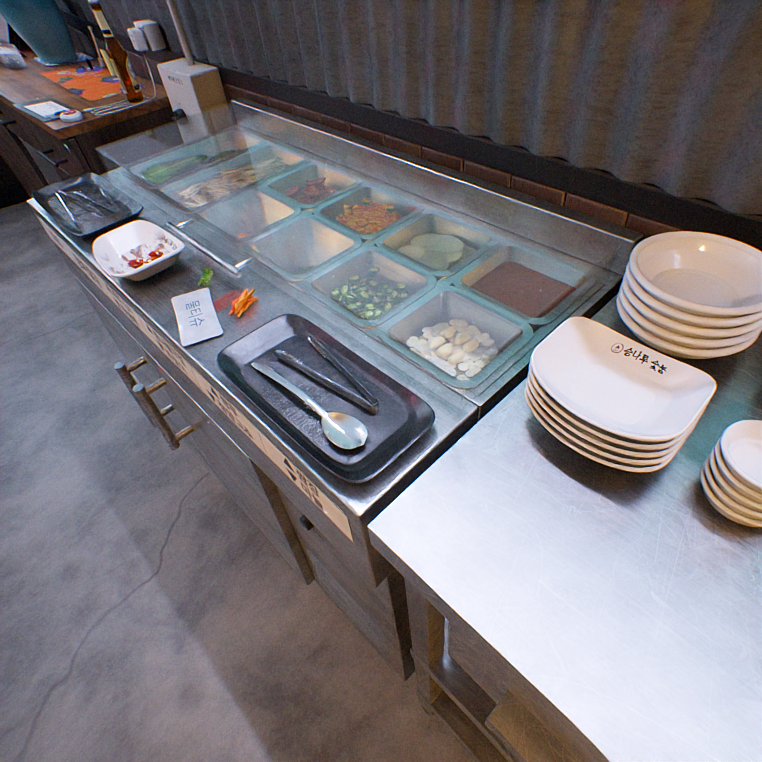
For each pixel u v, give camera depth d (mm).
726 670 398
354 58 995
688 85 629
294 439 565
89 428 1754
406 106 962
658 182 714
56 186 1104
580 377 547
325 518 629
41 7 1795
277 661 1193
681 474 519
